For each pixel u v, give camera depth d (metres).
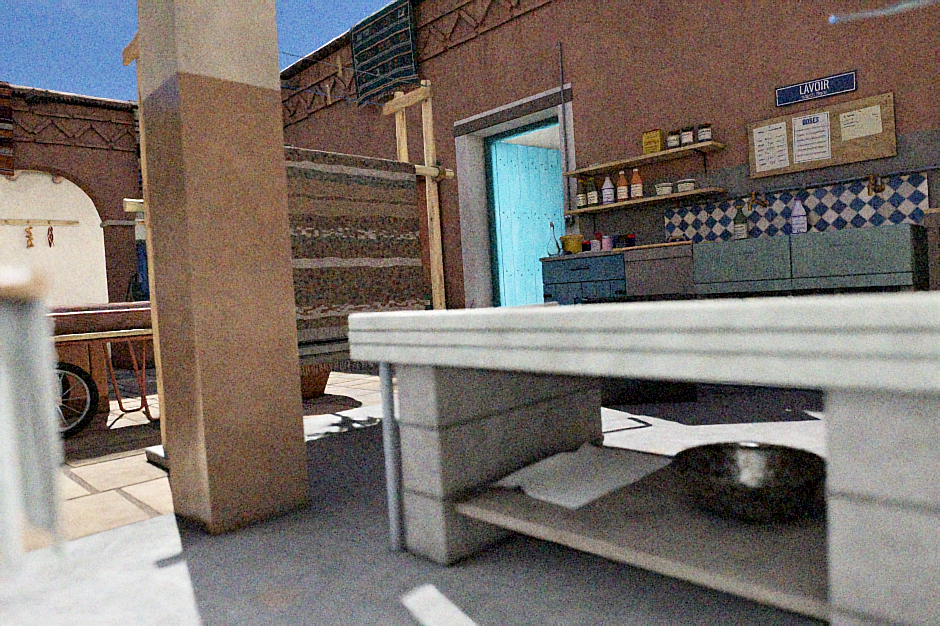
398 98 3.382
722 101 4.103
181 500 1.807
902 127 3.400
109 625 1.197
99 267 9.231
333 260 2.760
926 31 3.287
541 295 6.425
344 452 2.491
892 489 0.763
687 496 1.326
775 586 0.913
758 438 2.298
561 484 1.463
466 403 1.436
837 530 0.811
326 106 7.406
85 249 9.100
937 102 3.278
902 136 3.403
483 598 1.230
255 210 1.765
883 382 0.704
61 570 1.472
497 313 1.126
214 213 1.679
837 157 3.628
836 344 0.737
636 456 1.655
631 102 4.578
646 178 4.535
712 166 4.183
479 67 5.625
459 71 5.807
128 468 2.430
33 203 8.636
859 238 3.068
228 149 1.710
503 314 1.115
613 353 0.960
